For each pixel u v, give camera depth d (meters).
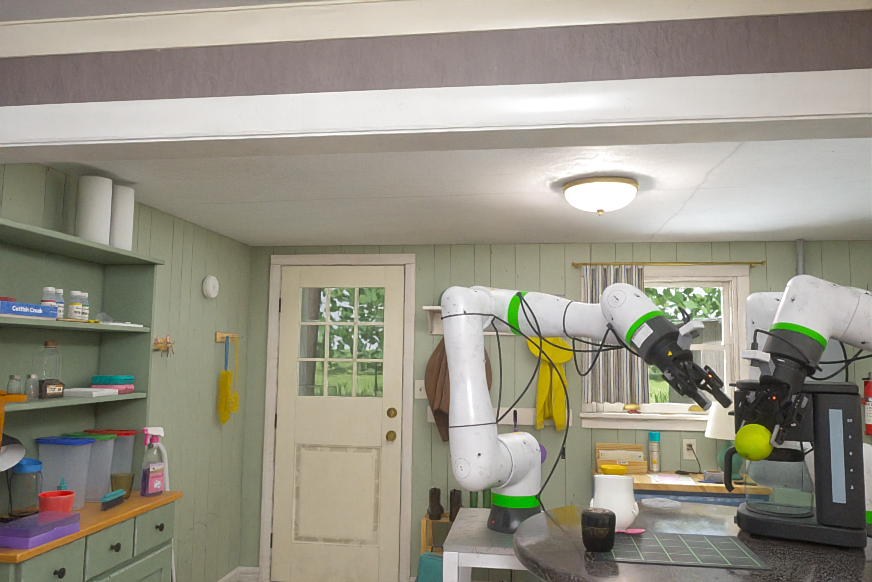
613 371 3.847
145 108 1.398
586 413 3.959
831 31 1.233
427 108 1.316
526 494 1.766
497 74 1.315
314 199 3.048
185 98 1.390
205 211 3.340
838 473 1.313
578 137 1.342
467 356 1.699
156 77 1.421
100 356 2.826
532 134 1.328
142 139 1.410
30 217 2.473
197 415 3.700
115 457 2.670
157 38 1.415
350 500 4.161
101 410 2.802
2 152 1.499
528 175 2.594
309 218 3.478
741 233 3.728
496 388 4.096
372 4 1.325
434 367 4.043
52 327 2.389
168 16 1.387
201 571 3.745
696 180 2.633
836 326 1.292
